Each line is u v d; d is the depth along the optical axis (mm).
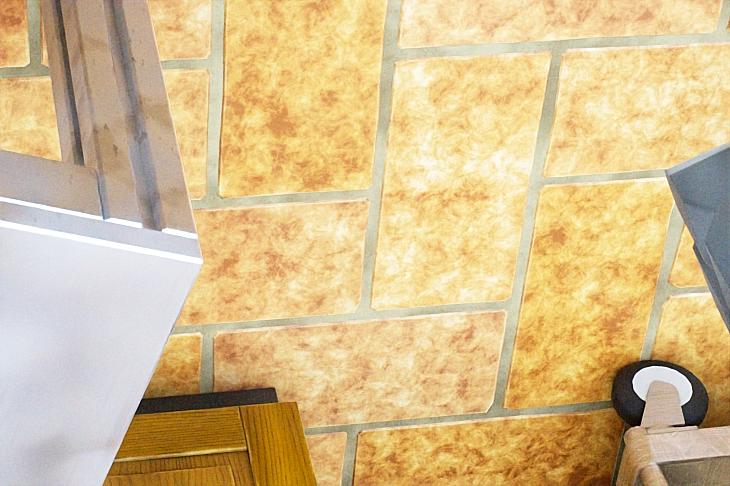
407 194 1783
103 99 840
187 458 1708
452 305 1889
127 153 814
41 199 767
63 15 909
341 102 1699
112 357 798
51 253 756
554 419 2023
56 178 783
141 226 779
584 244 1870
